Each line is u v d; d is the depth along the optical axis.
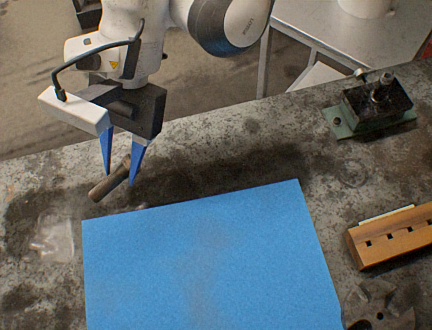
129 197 0.692
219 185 0.694
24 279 0.617
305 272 0.595
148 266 0.617
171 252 0.628
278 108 0.779
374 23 1.044
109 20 0.505
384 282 0.562
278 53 2.049
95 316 0.576
